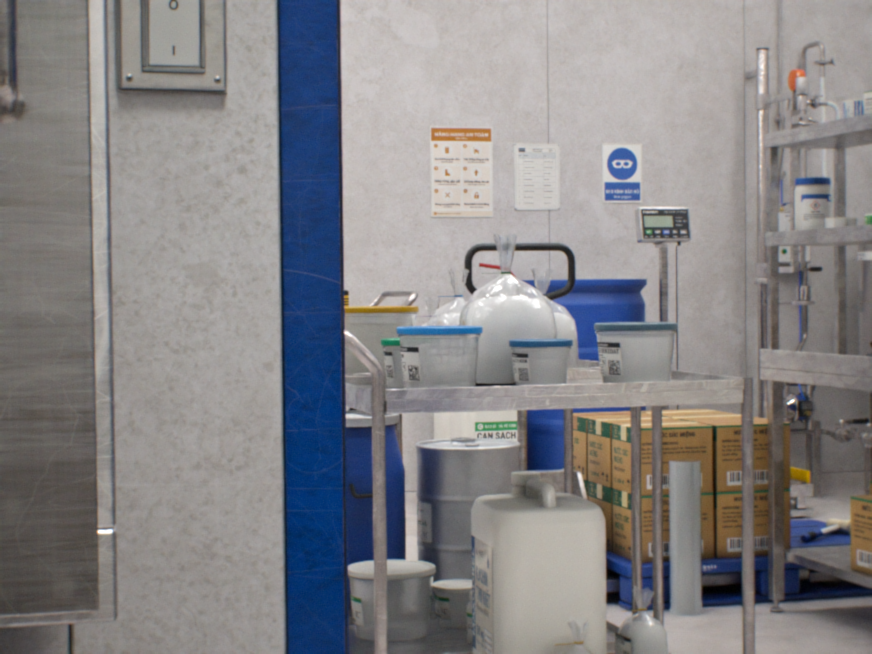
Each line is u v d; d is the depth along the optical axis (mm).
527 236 8123
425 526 4714
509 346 3435
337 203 1428
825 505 8093
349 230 7886
